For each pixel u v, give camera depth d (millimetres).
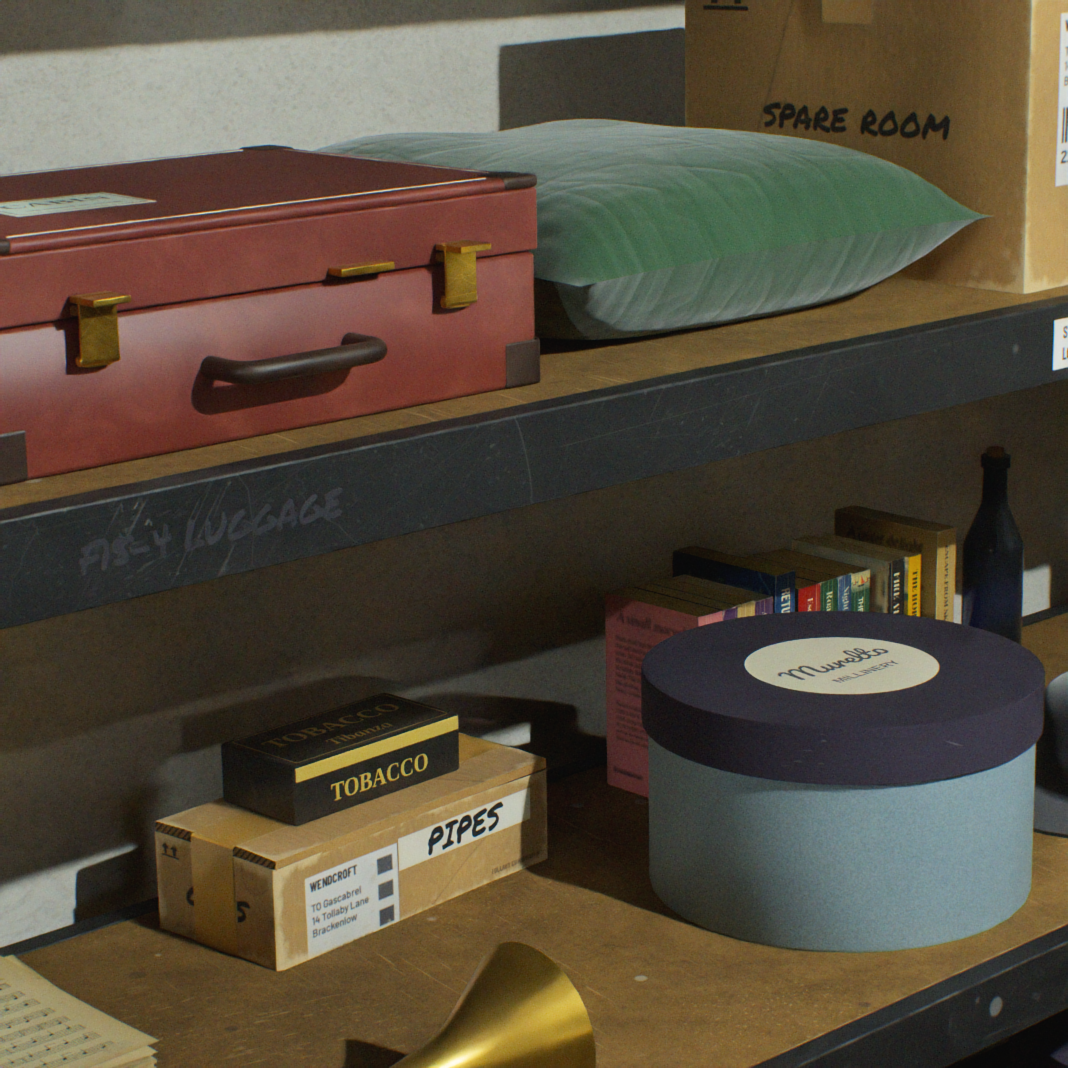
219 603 2259
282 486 1488
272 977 2052
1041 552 3039
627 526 2576
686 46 2190
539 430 1614
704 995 2007
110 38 2092
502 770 2233
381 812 2140
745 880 2091
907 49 2032
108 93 2100
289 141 2226
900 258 1943
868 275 1933
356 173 1688
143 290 1483
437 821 2172
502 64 2370
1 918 2163
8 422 1439
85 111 2088
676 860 2147
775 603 2404
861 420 1815
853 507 2638
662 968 2056
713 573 2455
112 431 1485
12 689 2133
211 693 2269
